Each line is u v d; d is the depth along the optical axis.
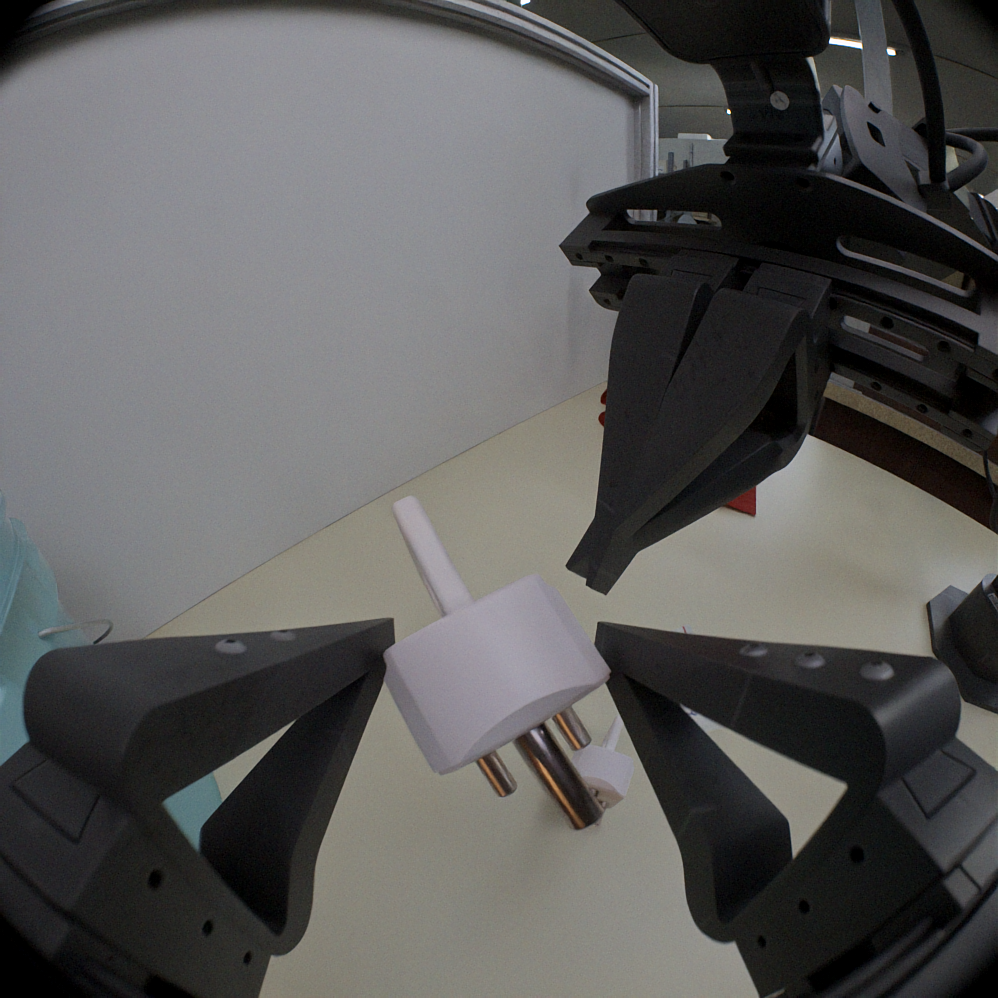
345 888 0.182
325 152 0.294
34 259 0.130
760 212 0.079
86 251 0.171
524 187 0.498
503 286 0.565
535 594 0.082
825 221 0.065
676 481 0.081
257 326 0.342
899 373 0.069
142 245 0.213
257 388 0.371
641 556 0.459
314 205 0.320
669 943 0.143
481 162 0.429
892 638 0.315
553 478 0.591
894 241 0.053
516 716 0.067
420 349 0.512
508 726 0.067
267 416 0.393
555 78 0.416
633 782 0.256
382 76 0.275
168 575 0.355
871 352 0.075
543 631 0.077
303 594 0.419
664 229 0.114
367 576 0.444
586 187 0.584
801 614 0.368
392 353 0.483
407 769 0.270
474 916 0.174
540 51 0.369
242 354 0.343
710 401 0.073
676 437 0.079
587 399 0.816
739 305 0.068
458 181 0.423
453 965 0.140
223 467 0.374
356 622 0.080
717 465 0.093
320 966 0.122
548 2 1.039
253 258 0.304
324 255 0.359
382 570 0.452
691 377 0.077
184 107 0.164
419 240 0.432
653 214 0.702
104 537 0.280
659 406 0.082
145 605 0.337
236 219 0.270
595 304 0.751
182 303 0.271
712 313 0.073
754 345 0.066
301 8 0.161
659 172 2.253
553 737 0.076
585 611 0.401
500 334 0.605
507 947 0.153
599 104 0.500
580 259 0.131
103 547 0.281
